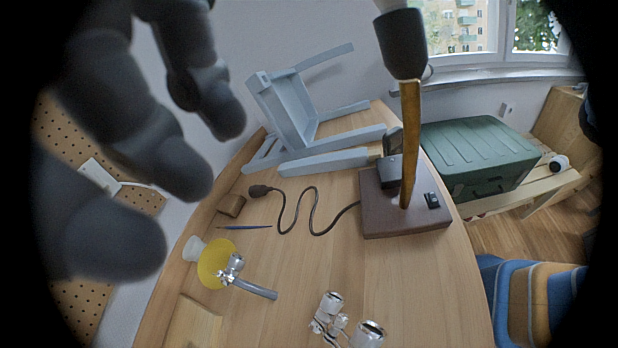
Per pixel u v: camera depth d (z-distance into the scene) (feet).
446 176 1.025
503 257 1.064
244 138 1.946
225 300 0.528
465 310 0.176
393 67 0.177
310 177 1.014
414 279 0.342
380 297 0.353
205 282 0.585
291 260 0.610
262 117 2.251
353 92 1.734
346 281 0.449
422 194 0.488
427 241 0.409
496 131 0.901
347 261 0.509
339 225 0.651
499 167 0.717
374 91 1.656
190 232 0.930
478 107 1.237
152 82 0.684
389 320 0.281
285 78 1.293
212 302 0.531
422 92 1.459
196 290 0.625
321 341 0.299
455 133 1.260
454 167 1.013
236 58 1.481
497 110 1.092
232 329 0.391
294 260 0.604
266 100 0.899
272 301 0.476
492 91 0.957
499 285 0.490
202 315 0.424
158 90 0.761
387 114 1.212
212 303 0.526
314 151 1.167
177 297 0.597
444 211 0.392
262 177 1.339
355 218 0.640
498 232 1.391
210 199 1.212
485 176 0.853
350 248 0.545
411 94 0.203
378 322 0.291
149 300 0.401
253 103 2.058
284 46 1.362
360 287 0.410
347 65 1.467
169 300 0.528
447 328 0.171
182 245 0.823
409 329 0.230
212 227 1.110
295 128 1.052
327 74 1.604
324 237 0.637
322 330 0.283
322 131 1.506
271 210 0.936
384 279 0.395
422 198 0.477
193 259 0.717
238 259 0.515
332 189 0.841
